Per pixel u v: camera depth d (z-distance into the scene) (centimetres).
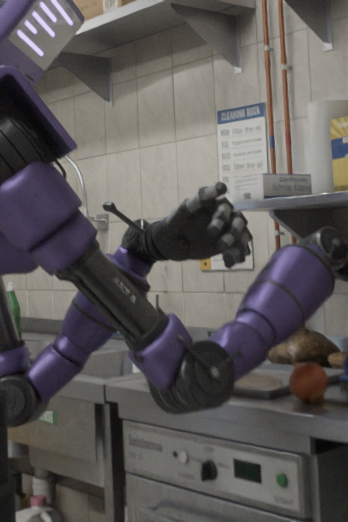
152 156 298.1
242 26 266.0
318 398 169.7
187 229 180.4
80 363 192.6
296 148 248.3
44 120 137.9
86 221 139.4
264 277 165.2
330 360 206.7
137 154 304.6
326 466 162.8
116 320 141.2
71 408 219.1
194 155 281.6
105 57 317.3
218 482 177.8
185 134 285.2
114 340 305.4
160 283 293.5
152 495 193.9
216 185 167.7
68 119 338.4
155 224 188.0
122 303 140.6
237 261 169.6
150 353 141.0
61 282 339.8
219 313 271.2
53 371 190.6
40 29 169.4
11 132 133.7
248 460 171.4
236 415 173.1
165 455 190.7
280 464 164.9
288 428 162.6
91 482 220.4
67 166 338.2
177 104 288.6
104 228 316.6
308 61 245.5
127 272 190.3
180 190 286.6
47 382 190.8
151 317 142.7
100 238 320.5
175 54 289.9
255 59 261.4
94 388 210.3
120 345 288.7
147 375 144.1
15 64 170.8
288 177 217.6
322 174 206.2
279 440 165.8
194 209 172.2
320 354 216.6
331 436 154.8
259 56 260.2
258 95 260.2
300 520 161.7
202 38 279.8
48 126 138.4
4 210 133.5
